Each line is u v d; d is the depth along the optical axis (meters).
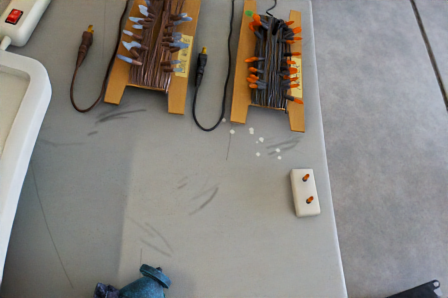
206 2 0.663
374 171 1.449
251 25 0.655
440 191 1.532
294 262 0.429
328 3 2.052
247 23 0.653
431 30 2.377
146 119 0.456
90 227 0.321
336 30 1.932
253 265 0.400
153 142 0.440
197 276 0.355
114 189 0.368
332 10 2.028
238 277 0.380
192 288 0.341
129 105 0.454
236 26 0.664
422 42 2.238
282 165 0.525
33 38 0.418
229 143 0.504
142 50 0.488
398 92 1.842
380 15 2.217
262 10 0.727
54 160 0.342
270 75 0.584
